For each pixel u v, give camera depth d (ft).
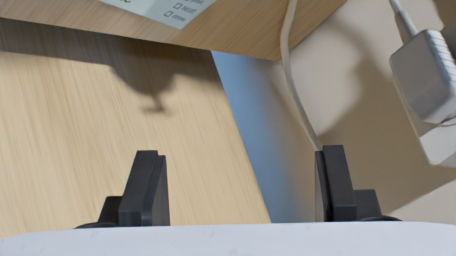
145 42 2.394
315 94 2.367
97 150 2.103
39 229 1.894
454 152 1.892
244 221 2.274
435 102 1.835
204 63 2.495
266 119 2.487
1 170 1.912
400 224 0.560
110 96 2.217
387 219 0.681
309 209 2.355
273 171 2.456
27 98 2.055
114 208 0.761
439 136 1.919
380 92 2.216
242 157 2.391
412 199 2.127
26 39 2.145
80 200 1.999
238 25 2.234
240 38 2.288
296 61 2.422
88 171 2.055
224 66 2.621
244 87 2.556
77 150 2.067
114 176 2.094
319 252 0.529
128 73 2.296
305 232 0.554
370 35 2.249
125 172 2.121
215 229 0.562
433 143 1.929
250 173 2.378
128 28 2.105
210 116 2.398
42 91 2.093
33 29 2.175
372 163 2.219
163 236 0.556
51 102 2.093
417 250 0.529
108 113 2.184
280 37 2.324
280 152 2.442
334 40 2.332
